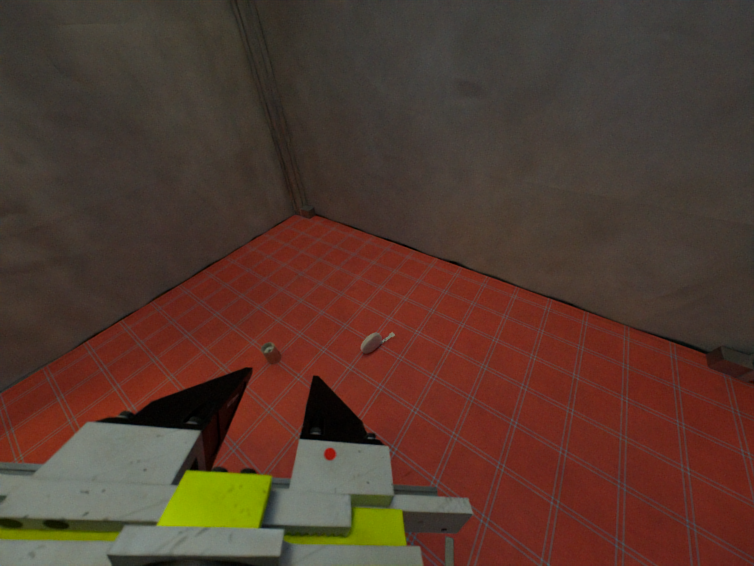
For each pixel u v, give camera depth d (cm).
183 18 55.7
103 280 61.7
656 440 42.8
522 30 40.1
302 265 79.7
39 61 43.8
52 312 57.2
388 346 58.0
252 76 71.1
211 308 69.0
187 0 55.4
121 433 9.9
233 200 80.6
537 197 53.3
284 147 82.7
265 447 45.1
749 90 32.2
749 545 34.0
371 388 51.5
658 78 35.6
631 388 48.8
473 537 35.9
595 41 36.8
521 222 58.5
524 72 42.7
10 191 46.2
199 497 7.9
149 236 66.0
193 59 59.6
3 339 52.5
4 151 44.6
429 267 75.9
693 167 38.7
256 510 8.0
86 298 60.8
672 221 43.5
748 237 39.8
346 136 70.8
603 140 42.3
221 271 79.7
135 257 65.7
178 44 56.8
